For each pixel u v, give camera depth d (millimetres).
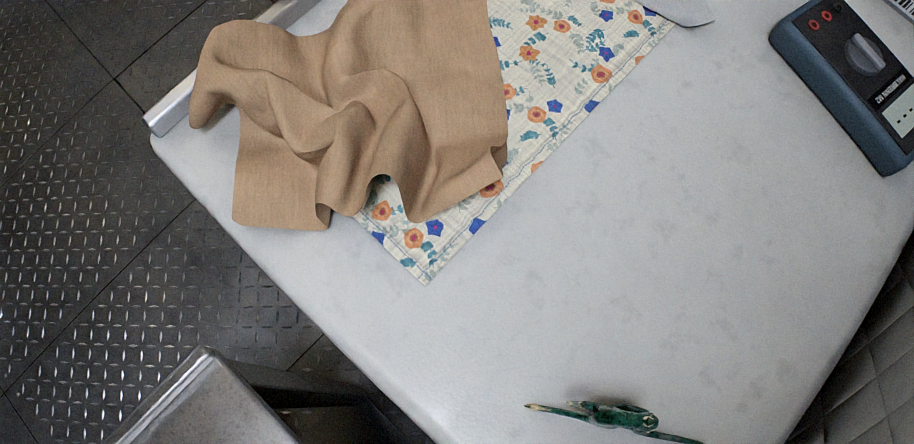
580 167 429
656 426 302
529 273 407
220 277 1282
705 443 370
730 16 471
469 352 391
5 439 1169
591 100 445
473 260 410
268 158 417
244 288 1275
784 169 428
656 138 436
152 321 1254
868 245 409
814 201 421
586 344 392
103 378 1215
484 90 437
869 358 373
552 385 384
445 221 417
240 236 419
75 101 1424
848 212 418
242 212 398
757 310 396
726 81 451
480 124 432
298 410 1198
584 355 390
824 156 432
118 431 388
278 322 1253
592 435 374
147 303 1266
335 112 400
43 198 1344
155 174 1358
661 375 385
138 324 1252
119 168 1364
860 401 345
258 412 408
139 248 1304
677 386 382
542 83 445
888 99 408
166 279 1282
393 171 349
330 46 427
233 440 402
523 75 450
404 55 448
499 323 397
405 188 366
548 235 414
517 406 380
